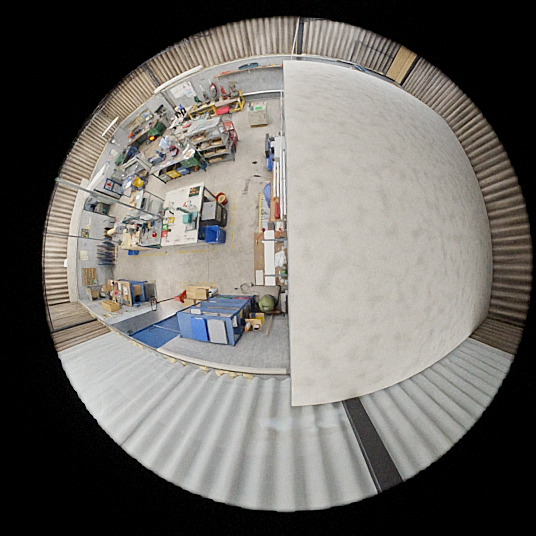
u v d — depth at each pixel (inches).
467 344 31.72
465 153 35.17
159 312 140.84
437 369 32.21
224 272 140.69
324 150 35.17
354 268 35.17
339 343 35.17
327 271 35.17
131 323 140.84
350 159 35.17
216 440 17.89
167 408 22.93
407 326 35.17
